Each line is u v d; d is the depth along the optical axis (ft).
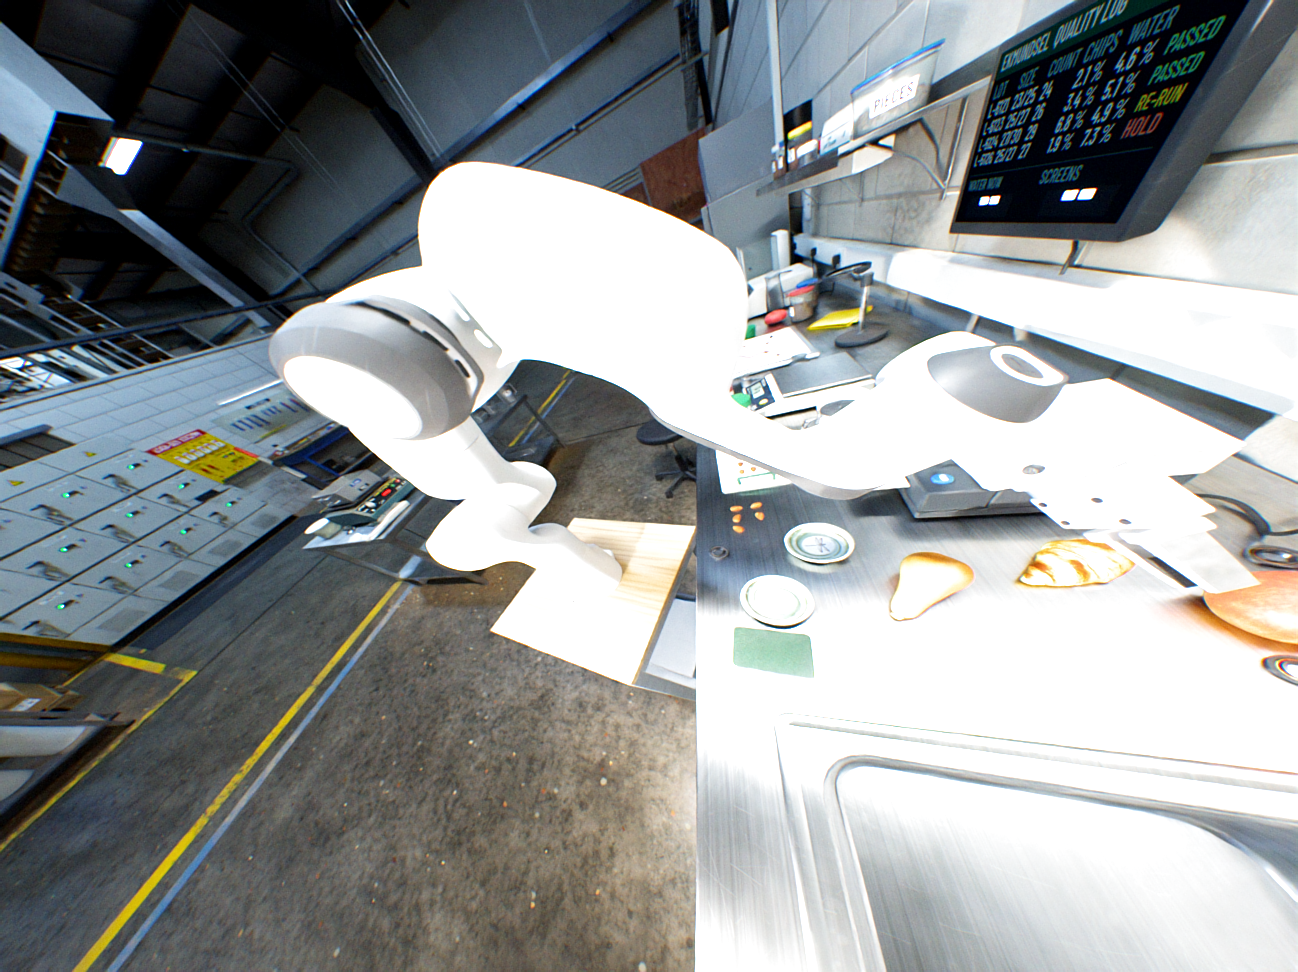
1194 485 1.319
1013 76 1.591
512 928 2.879
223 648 8.706
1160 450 1.082
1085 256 1.728
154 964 3.660
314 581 9.864
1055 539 1.350
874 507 1.776
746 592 1.607
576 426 11.944
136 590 11.741
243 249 35.090
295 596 9.546
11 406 11.055
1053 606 1.189
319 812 4.315
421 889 3.316
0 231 17.938
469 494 1.272
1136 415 1.206
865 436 0.826
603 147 25.512
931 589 1.256
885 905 1.124
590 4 20.326
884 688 1.184
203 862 4.364
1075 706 0.992
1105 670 1.025
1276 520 1.150
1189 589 1.096
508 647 5.283
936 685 1.140
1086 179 1.395
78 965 3.938
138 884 4.458
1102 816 1.105
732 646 1.400
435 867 3.413
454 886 3.240
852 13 3.221
